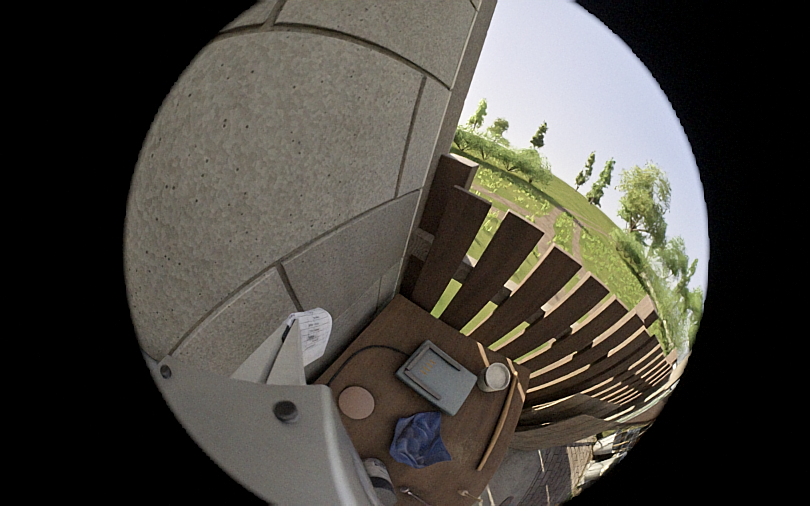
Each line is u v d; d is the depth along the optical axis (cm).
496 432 30.0
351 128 17.3
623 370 26.8
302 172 15.3
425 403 37.3
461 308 57.1
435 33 13.9
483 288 48.6
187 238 6.2
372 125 19.6
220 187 8.0
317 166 16.6
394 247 48.6
